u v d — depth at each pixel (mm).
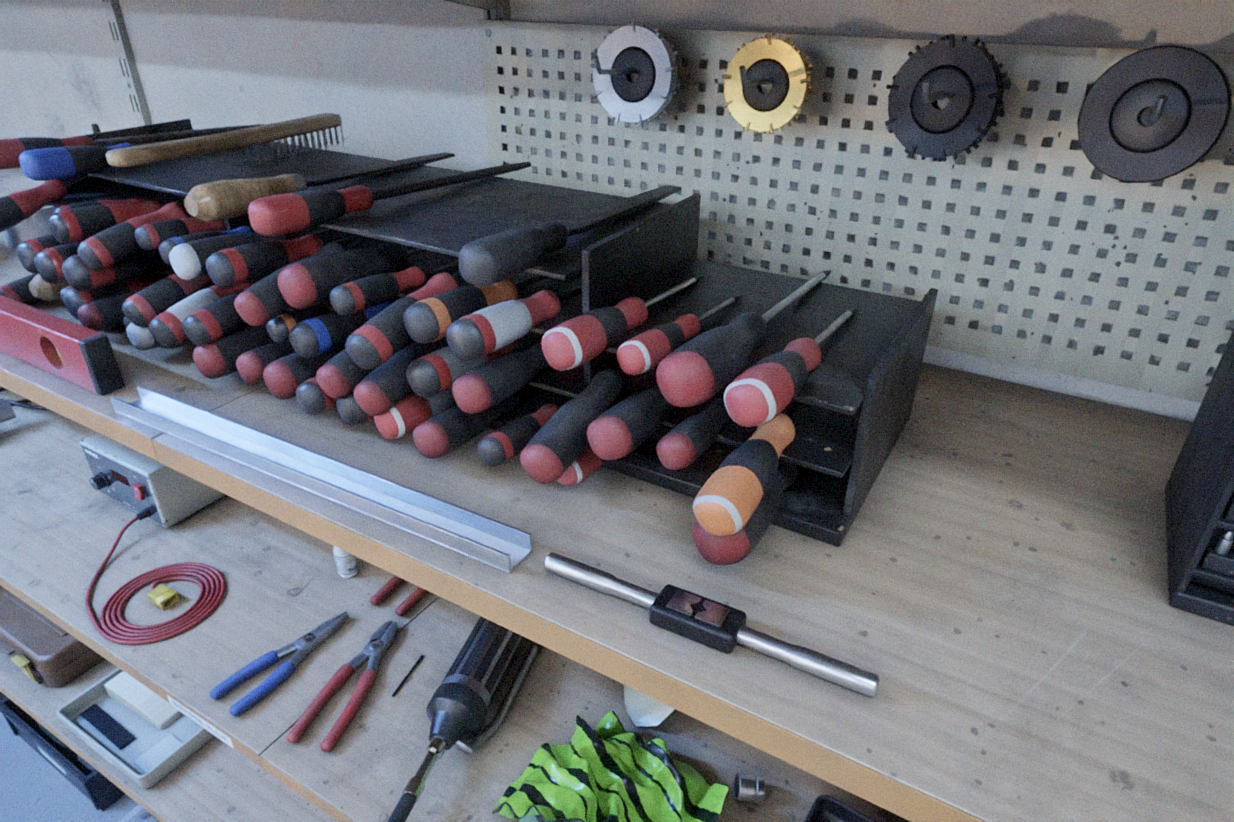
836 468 481
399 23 897
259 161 798
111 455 1105
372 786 772
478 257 479
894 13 639
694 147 751
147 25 1127
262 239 676
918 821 361
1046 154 605
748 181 737
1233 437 426
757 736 394
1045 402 668
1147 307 635
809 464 486
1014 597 462
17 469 1251
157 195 866
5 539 1099
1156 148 513
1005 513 533
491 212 652
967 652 425
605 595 463
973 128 558
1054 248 630
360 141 1008
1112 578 477
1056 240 626
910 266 718
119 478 1118
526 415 590
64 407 676
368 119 984
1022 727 384
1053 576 478
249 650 924
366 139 1001
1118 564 488
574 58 777
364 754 803
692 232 663
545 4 794
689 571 481
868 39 635
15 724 1862
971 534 513
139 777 1157
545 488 557
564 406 522
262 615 973
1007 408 659
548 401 644
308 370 639
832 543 502
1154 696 400
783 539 508
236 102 1099
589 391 531
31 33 1287
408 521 507
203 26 1068
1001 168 625
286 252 647
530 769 762
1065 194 631
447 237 592
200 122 1159
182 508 1122
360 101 979
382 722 837
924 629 440
